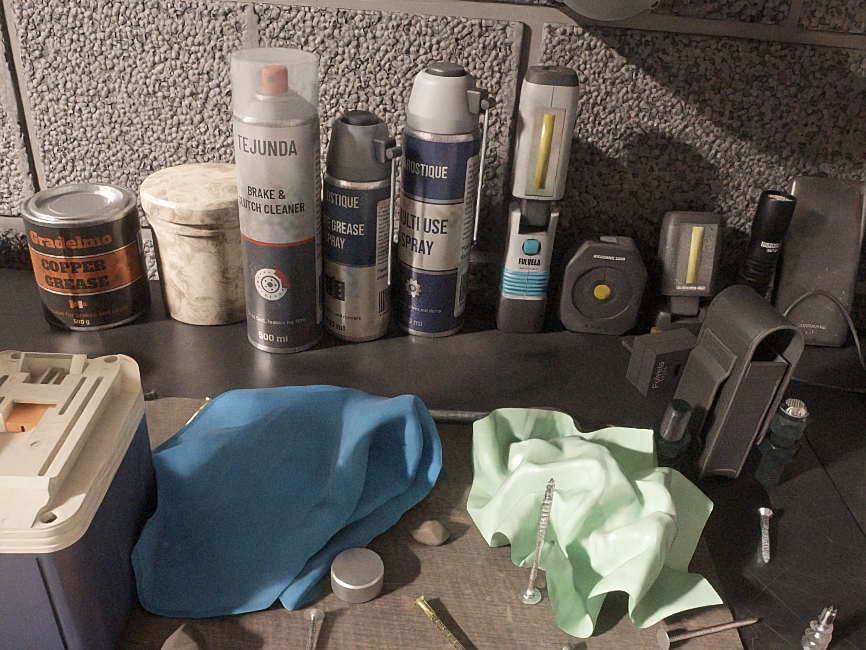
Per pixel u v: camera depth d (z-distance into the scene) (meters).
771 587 0.449
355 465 0.452
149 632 0.393
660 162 0.684
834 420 0.604
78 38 0.648
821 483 0.535
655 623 0.419
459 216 0.622
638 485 0.437
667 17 0.625
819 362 0.682
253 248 0.592
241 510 0.446
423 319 0.666
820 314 0.693
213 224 0.618
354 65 0.651
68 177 0.713
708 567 0.457
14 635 0.345
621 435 0.506
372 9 0.632
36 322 0.655
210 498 0.457
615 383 0.631
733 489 0.524
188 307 0.658
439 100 0.574
